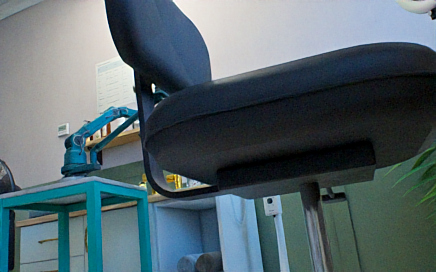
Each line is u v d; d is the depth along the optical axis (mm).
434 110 414
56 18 3117
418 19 2016
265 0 2394
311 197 557
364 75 387
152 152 500
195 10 2589
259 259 2035
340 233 1961
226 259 1690
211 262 1794
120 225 1913
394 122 418
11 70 3215
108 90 2753
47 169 2846
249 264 1903
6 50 3290
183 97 446
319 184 591
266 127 417
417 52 395
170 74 687
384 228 1895
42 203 1722
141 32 588
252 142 436
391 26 2064
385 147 533
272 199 1853
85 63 2896
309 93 400
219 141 435
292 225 2072
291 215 2084
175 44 735
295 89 404
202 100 434
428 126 451
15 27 3300
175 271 1909
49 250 2060
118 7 541
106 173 2613
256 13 2401
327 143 473
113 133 1619
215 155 465
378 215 1917
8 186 2451
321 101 399
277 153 493
